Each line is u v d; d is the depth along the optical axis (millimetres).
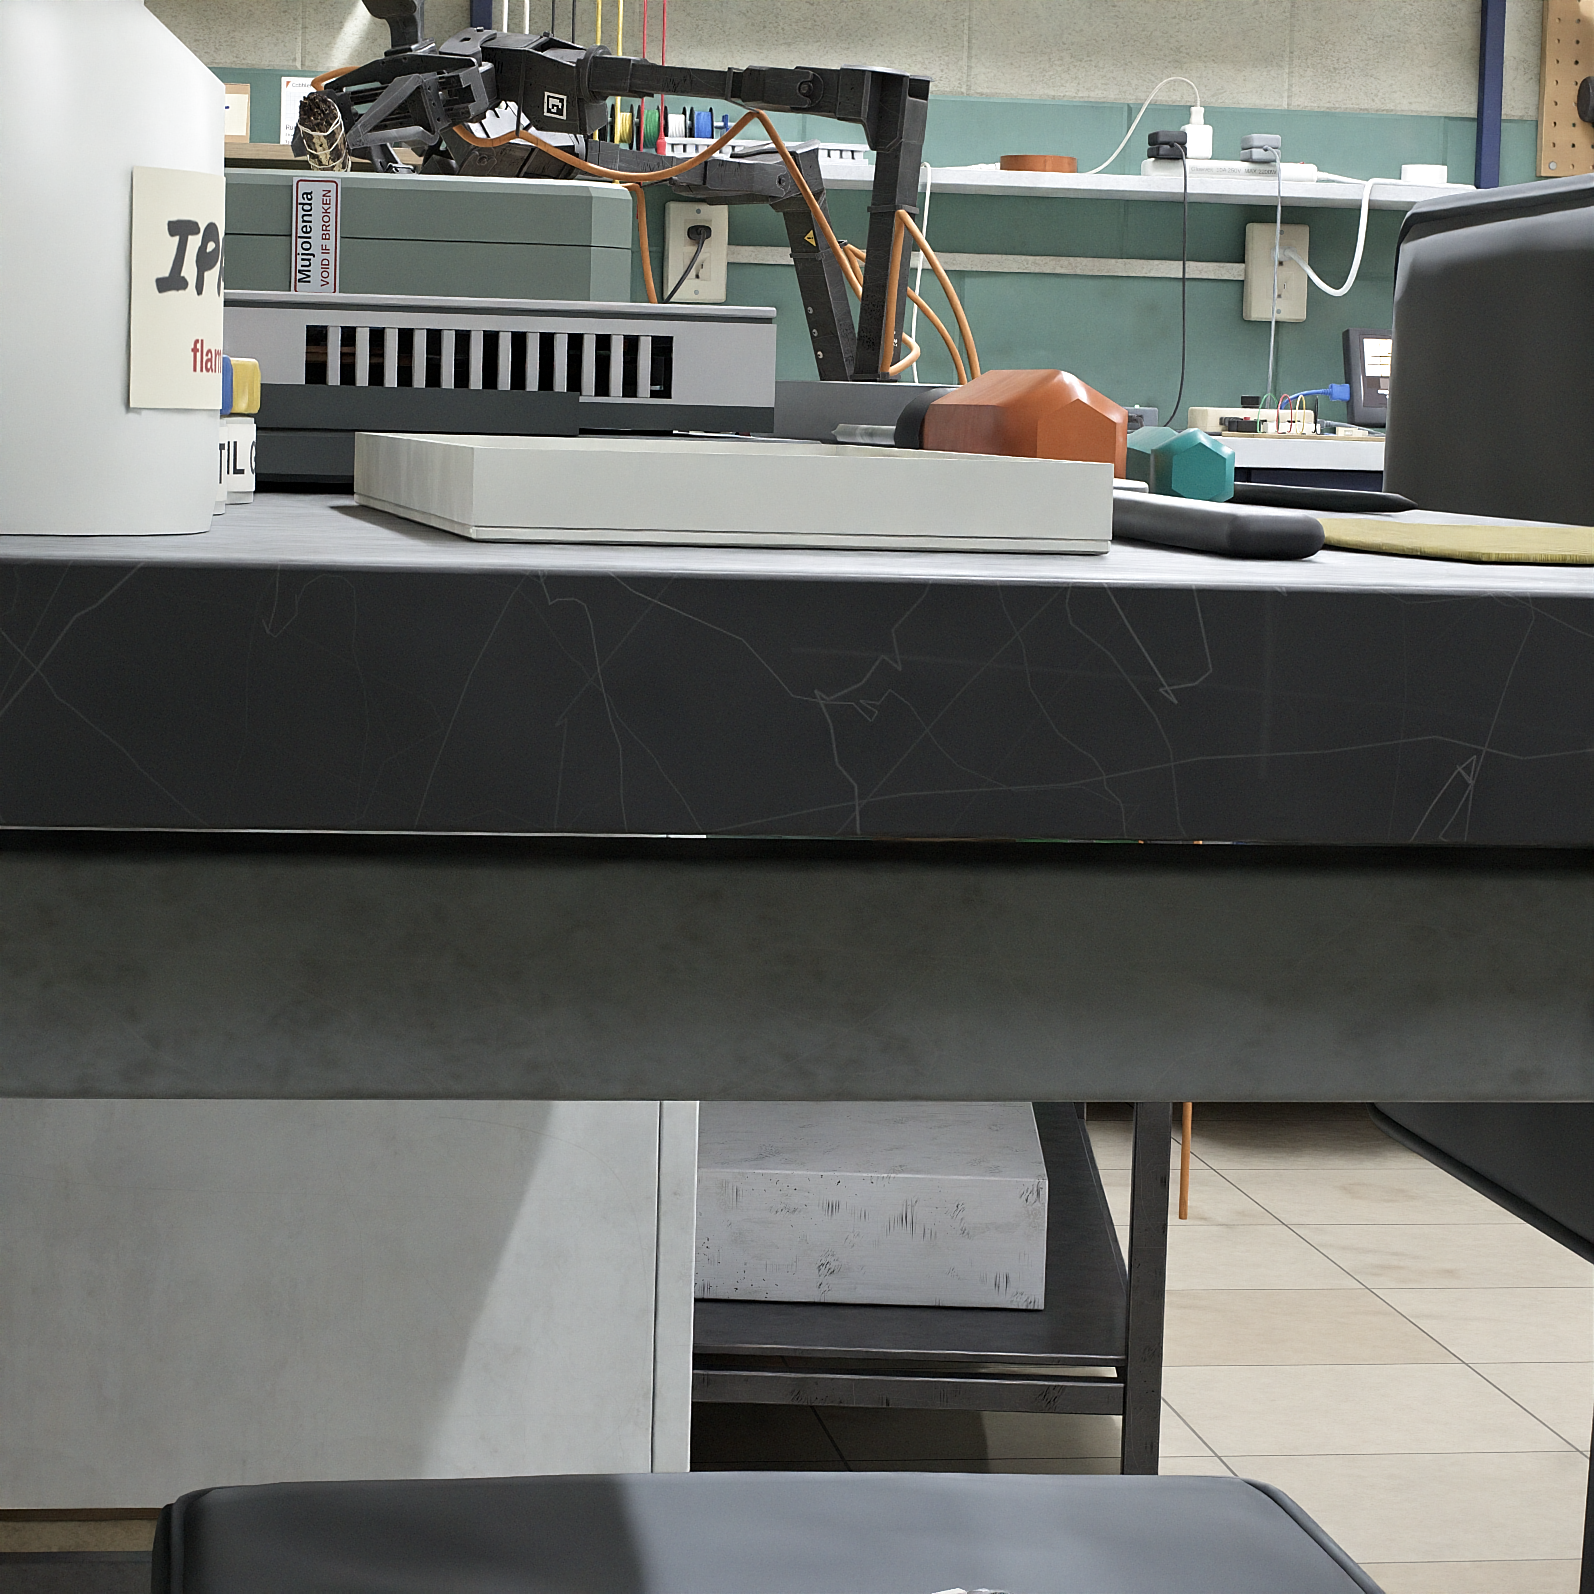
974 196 4884
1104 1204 3528
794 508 525
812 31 4837
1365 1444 3243
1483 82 4929
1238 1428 3285
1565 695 475
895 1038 491
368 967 481
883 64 4853
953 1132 3194
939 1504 1407
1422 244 1409
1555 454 1240
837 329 3633
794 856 489
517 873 482
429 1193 1903
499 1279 1912
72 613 449
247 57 4742
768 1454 3163
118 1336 1888
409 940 481
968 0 4862
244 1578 1321
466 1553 1362
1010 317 4905
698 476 523
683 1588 1321
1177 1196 4260
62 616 449
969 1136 3178
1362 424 4783
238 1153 1888
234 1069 480
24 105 493
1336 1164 4469
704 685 460
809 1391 2877
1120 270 4902
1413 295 1412
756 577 460
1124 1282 3211
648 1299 1923
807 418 1220
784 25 4831
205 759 453
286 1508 1403
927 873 490
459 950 482
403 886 480
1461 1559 2920
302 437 743
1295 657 470
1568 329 1232
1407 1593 2831
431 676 456
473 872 482
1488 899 500
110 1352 1888
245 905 478
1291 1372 3484
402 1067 482
